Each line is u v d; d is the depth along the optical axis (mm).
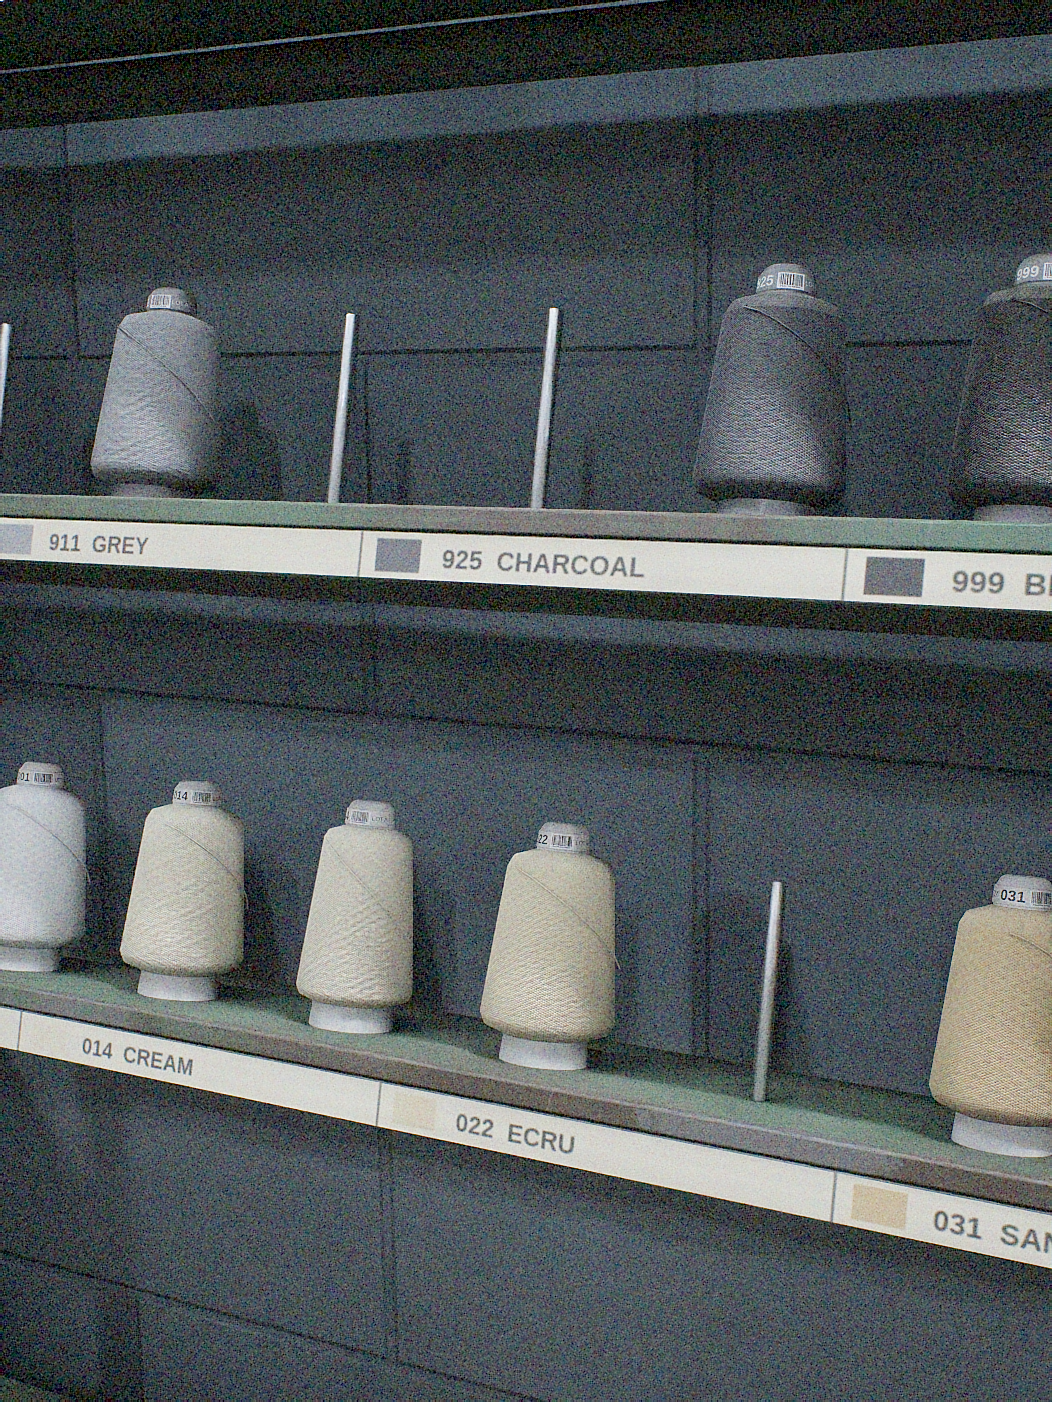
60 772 1018
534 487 818
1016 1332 918
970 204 831
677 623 935
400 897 906
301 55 898
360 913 895
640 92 894
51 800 1000
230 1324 1166
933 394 854
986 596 669
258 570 817
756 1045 819
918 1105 873
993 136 821
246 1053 879
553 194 925
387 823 913
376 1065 844
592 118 908
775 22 788
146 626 1096
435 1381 1096
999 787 873
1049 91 807
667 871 963
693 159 888
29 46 938
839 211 859
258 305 1019
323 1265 1121
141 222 1046
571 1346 1046
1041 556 661
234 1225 1149
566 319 934
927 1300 938
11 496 887
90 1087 1186
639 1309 1020
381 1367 1114
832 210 861
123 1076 1170
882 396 865
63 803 1004
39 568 1035
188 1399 1195
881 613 812
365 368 994
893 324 857
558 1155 799
